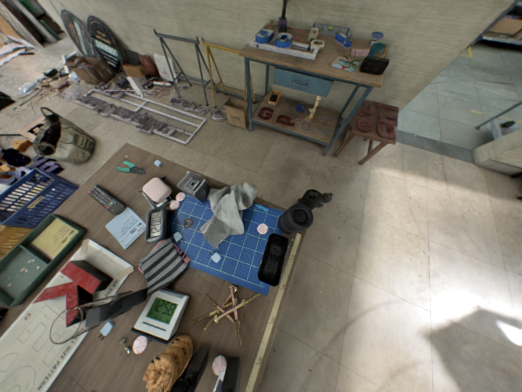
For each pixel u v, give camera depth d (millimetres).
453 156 1606
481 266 1164
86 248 497
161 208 515
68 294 410
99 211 557
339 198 1418
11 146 1740
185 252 491
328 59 1018
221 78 1944
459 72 2253
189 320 419
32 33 2618
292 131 1533
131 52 2195
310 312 1056
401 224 1308
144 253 494
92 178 618
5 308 433
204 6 1371
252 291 446
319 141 1497
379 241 1251
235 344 396
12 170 1552
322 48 1074
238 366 345
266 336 402
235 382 302
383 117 1291
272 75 1644
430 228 1291
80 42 2301
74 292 412
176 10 1493
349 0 1012
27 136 1618
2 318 426
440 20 934
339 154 1635
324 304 1075
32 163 1634
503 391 887
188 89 2156
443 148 1653
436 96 2026
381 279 1136
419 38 1025
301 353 967
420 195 1421
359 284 1124
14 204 1349
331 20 1122
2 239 1290
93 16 1940
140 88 2180
